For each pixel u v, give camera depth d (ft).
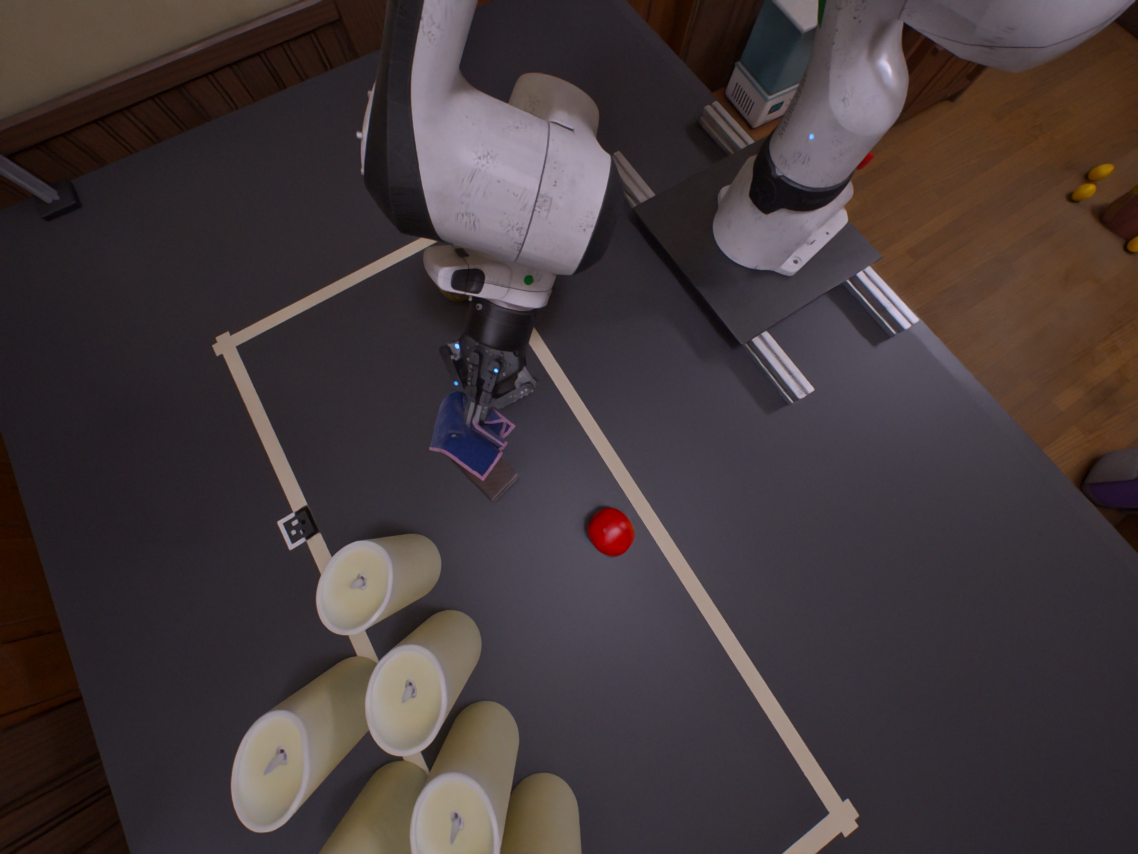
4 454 2.308
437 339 2.020
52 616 2.104
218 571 1.743
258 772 1.195
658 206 2.087
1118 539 1.828
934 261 5.360
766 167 1.618
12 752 1.666
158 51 2.153
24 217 2.167
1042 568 1.784
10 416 1.900
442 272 1.123
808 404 1.958
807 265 2.011
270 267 2.109
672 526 1.811
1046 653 1.700
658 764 1.588
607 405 1.946
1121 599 1.756
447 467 1.864
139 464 1.852
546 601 1.729
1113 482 4.332
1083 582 1.772
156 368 1.966
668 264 2.140
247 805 1.147
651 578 1.756
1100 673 1.684
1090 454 4.741
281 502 1.817
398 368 1.980
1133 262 5.390
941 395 1.977
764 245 1.877
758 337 1.952
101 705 1.616
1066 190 5.666
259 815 1.131
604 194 0.856
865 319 2.074
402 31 0.607
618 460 1.880
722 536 1.802
